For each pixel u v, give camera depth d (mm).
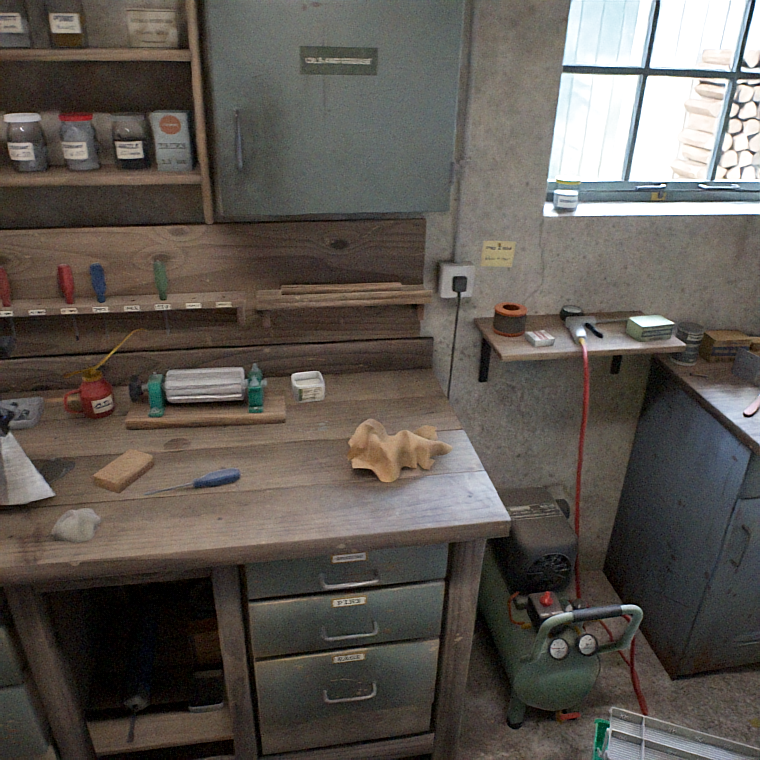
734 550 1746
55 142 1465
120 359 1698
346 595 1359
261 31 1230
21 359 1657
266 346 1763
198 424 1564
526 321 1834
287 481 1395
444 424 1612
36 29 1360
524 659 1663
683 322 1945
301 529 1263
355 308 1750
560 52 1566
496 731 1846
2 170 1415
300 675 1446
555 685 1695
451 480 1413
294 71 1272
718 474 1743
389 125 1349
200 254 1614
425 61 1304
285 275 1676
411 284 1747
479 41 1524
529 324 1816
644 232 1823
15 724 1367
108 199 1540
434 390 1763
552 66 1577
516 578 1799
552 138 1658
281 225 1616
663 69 1781
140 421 1539
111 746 1591
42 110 1431
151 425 1547
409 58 1297
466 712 1896
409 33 1276
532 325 1810
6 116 1334
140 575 1277
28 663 1366
